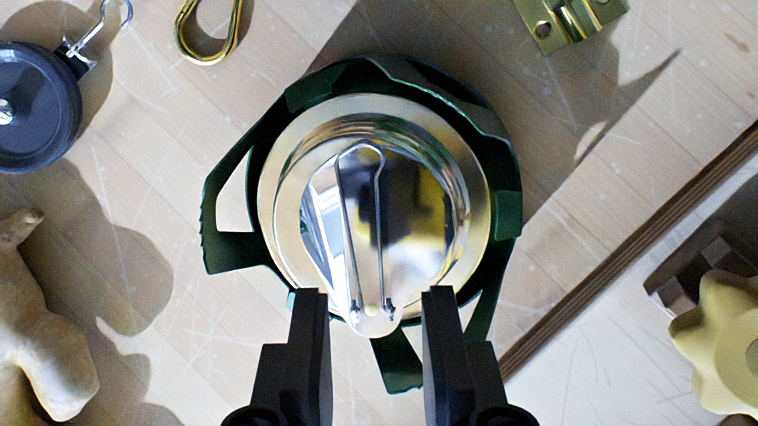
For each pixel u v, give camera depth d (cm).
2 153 31.7
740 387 21.5
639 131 27.6
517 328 29.4
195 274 31.8
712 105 27.1
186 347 32.3
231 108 30.6
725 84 26.9
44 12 31.6
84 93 31.8
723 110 27.0
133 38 31.0
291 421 15.0
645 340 26.8
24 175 32.8
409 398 30.6
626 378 27.0
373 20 29.0
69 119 30.6
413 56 28.9
